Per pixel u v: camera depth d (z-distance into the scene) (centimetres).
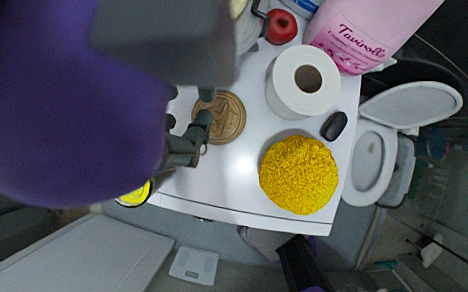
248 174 34.8
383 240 118.6
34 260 53.6
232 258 127.3
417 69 35.4
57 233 87.8
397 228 117.3
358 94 32.6
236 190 35.2
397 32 15.0
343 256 123.9
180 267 106.9
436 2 8.0
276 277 116.8
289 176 23.7
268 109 33.7
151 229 128.4
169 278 97.7
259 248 99.5
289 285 68.6
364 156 91.2
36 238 102.3
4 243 61.6
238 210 36.2
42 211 111.5
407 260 111.3
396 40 16.4
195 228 126.5
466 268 58.2
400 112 57.2
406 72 39.9
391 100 52.0
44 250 64.3
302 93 23.6
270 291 101.7
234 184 35.1
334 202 34.6
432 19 17.5
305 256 78.5
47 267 55.4
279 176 24.4
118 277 74.0
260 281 111.0
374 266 120.9
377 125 72.7
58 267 59.9
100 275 69.9
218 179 35.2
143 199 24.1
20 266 44.0
